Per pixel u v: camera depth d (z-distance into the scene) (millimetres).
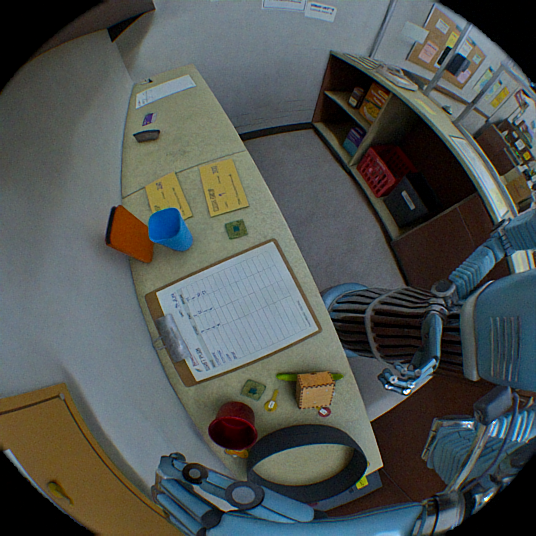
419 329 450
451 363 314
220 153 467
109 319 266
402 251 1239
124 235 292
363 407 356
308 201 1451
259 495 58
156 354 367
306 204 1444
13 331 72
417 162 1158
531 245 154
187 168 454
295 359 376
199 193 438
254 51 681
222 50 616
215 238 418
